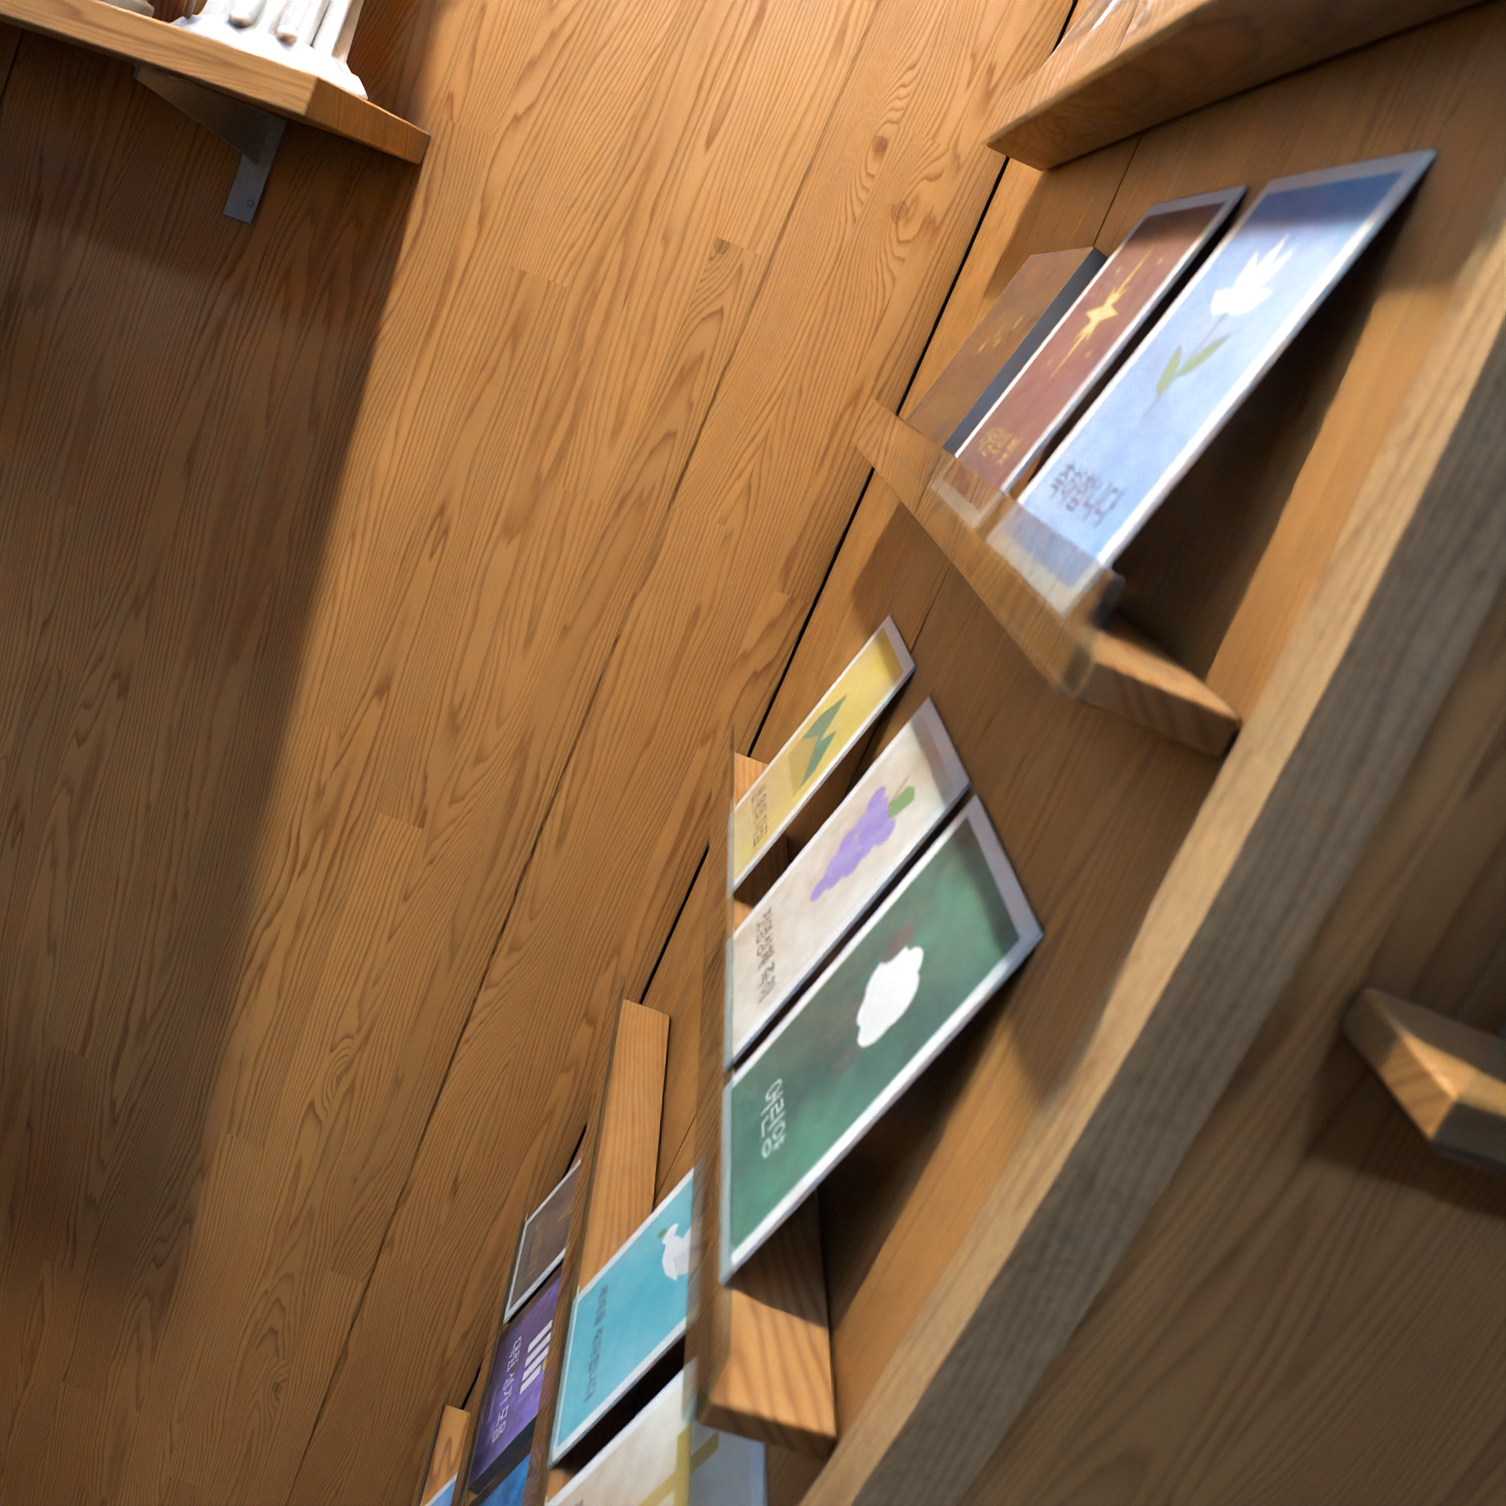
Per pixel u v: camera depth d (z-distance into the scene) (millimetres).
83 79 993
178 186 1019
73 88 994
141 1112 1260
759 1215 435
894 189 1022
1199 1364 340
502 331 1054
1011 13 982
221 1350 1344
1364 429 314
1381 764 288
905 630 739
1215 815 311
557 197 1024
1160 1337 337
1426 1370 343
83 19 711
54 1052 1242
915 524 825
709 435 1077
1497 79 300
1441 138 321
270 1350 1342
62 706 1143
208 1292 1322
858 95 1001
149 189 1019
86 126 1003
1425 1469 354
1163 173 569
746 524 1098
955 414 645
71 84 993
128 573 1109
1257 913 298
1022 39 988
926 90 1000
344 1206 1287
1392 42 370
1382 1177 323
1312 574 315
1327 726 285
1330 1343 339
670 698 1140
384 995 1220
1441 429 271
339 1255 1305
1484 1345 341
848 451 1081
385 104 1003
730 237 1033
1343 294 350
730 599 1115
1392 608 278
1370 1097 317
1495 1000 309
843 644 911
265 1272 1313
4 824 1175
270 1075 1245
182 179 1017
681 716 1144
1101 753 404
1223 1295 333
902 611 765
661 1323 578
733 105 1004
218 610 1118
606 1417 623
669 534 1100
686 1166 754
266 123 993
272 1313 1328
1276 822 292
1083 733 425
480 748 1152
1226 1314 335
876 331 1053
